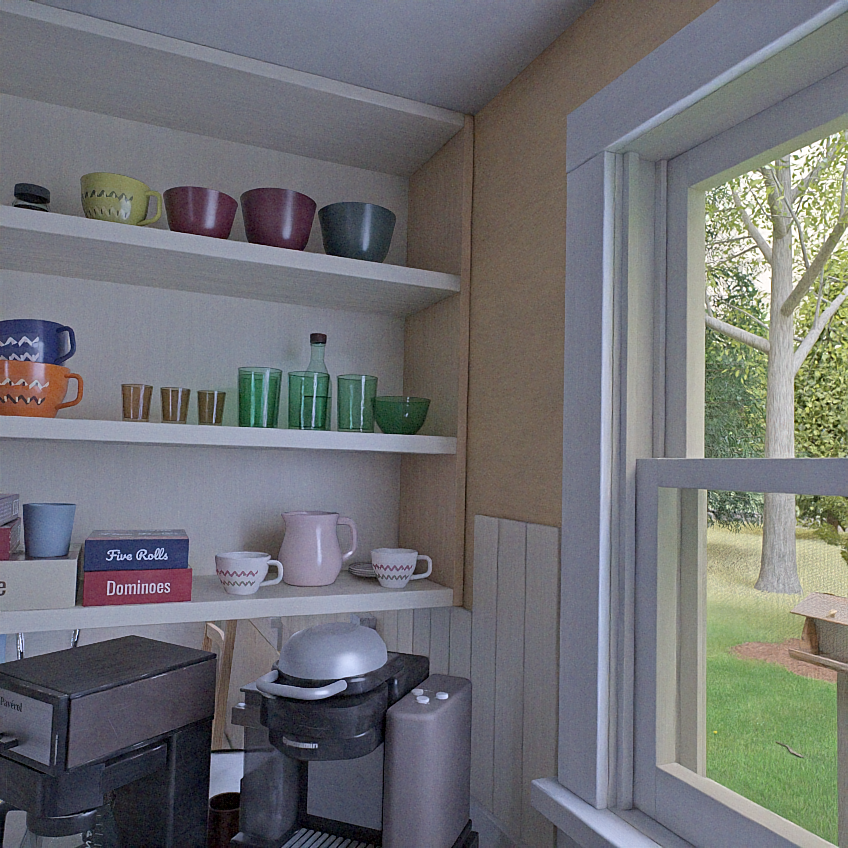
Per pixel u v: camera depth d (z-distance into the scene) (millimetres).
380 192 1503
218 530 1337
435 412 1349
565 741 935
